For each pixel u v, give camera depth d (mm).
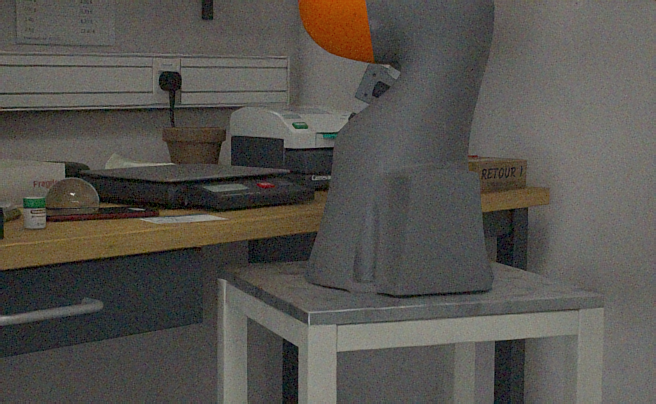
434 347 2609
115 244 1641
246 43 2696
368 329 1498
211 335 2688
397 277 1561
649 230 2265
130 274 1682
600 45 2305
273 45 2751
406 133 1606
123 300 1677
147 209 1828
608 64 2297
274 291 1602
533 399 2455
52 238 1582
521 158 2436
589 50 2321
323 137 2254
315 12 1633
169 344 2609
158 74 2473
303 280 1687
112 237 1637
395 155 1608
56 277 1600
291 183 2024
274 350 2822
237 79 2618
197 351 2664
